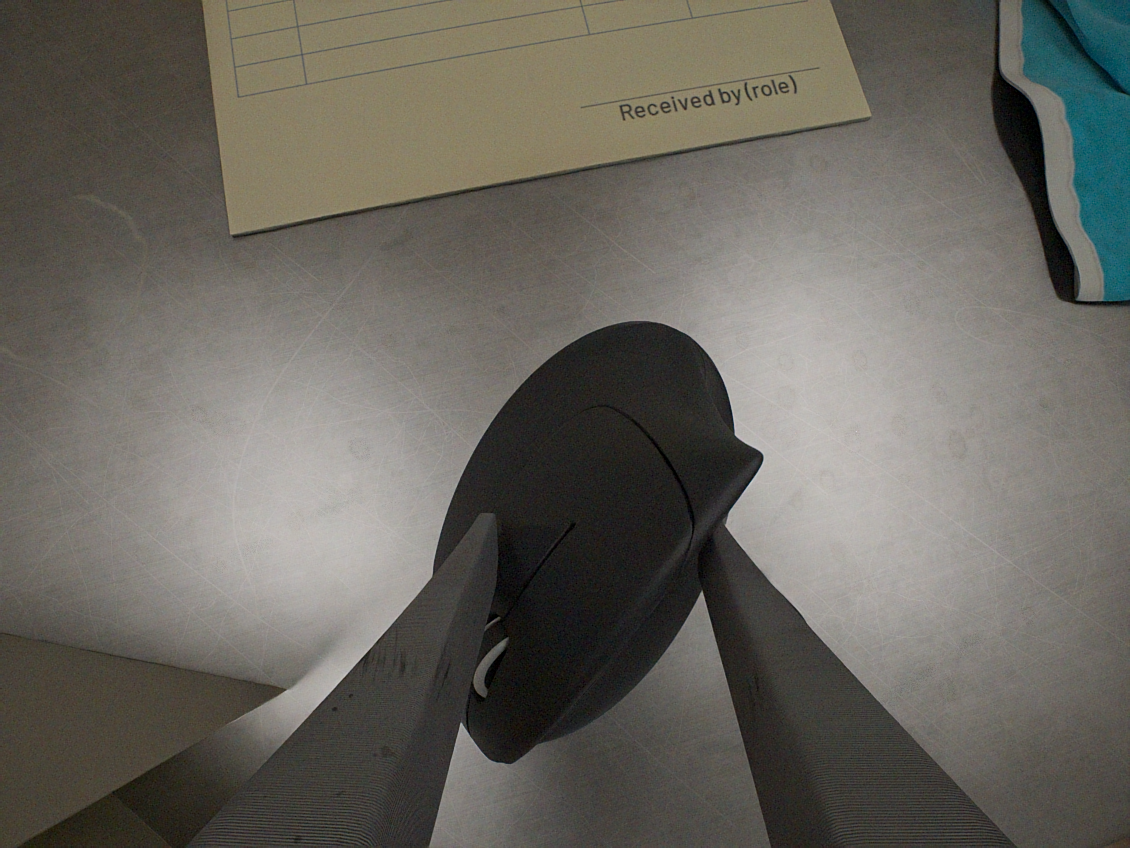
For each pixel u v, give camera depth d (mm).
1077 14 211
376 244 200
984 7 223
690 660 181
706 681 180
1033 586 187
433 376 193
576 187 205
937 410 196
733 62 213
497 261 200
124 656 176
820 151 210
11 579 178
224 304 195
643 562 120
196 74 208
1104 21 212
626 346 184
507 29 212
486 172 202
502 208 203
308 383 191
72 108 205
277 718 174
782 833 79
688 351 184
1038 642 184
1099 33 211
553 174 204
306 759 75
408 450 189
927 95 216
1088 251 199
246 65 207
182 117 205
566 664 125
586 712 168
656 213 204
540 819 172
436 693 91
